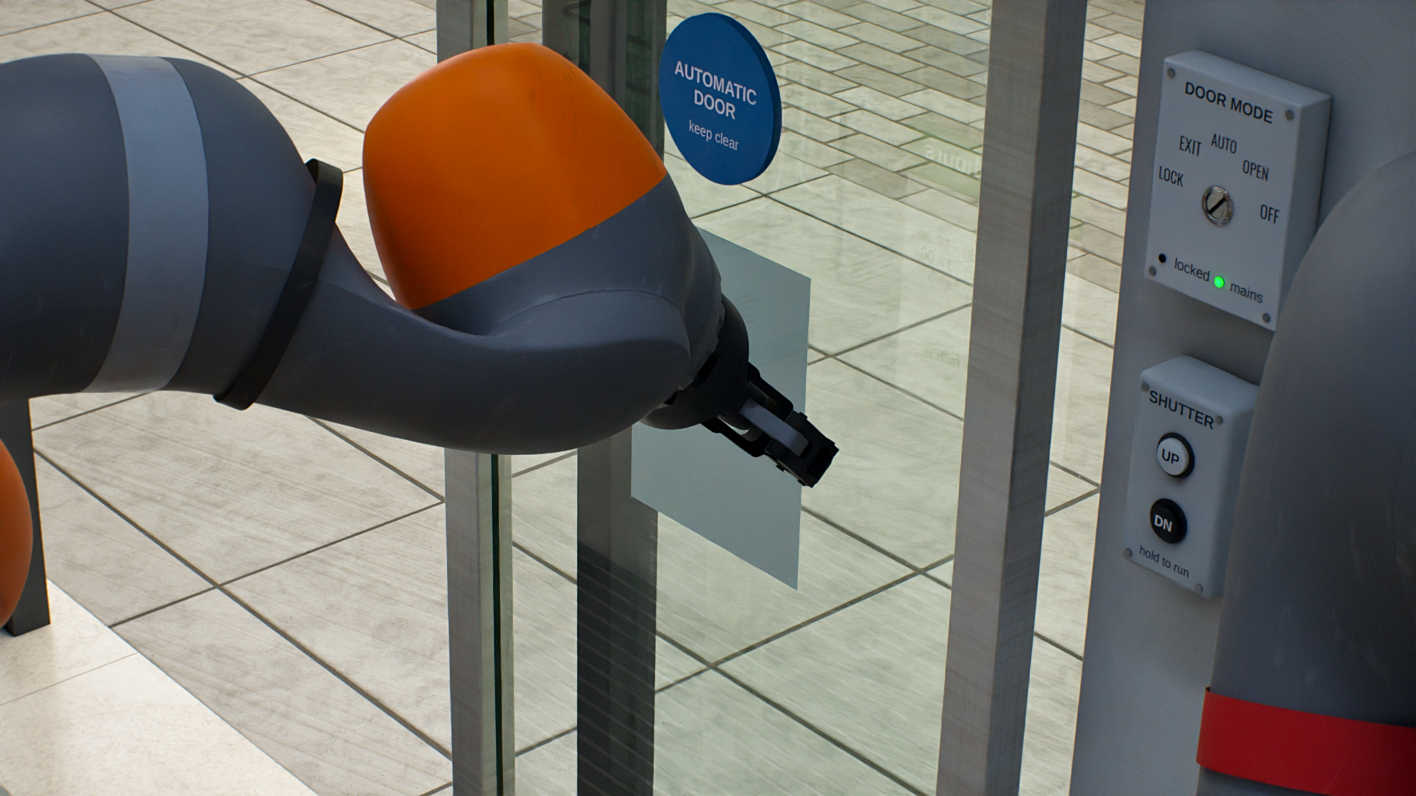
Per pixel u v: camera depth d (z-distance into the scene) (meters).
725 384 1.304
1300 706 0.626
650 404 1.158
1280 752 0.625
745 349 1.315
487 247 1.115
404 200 1.125
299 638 3.684
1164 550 1.775
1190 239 1.704
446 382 1.092
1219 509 1.730
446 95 1.121
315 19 6.120
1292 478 0.627
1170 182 1.704
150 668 3.602
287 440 4.219
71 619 3.710
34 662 3.606
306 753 3.432
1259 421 0.655
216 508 4.014
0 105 1.018
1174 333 1.782
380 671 3.613
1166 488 1.758
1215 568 1.749
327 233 1.055
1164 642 1.869
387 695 3.560
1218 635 0.663
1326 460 0.609
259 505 4.026
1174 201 1.705
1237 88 1.640
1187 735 1.876
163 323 1.037
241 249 1.040
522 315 1.115
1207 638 1.836
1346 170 1.635
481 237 1.115
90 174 1.008
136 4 6.204
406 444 4.218
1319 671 0.623
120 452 4.168
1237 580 0.652
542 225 1.112
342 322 1.067
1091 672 1.933
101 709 3.507
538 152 1.112
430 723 3.502
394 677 3.601
